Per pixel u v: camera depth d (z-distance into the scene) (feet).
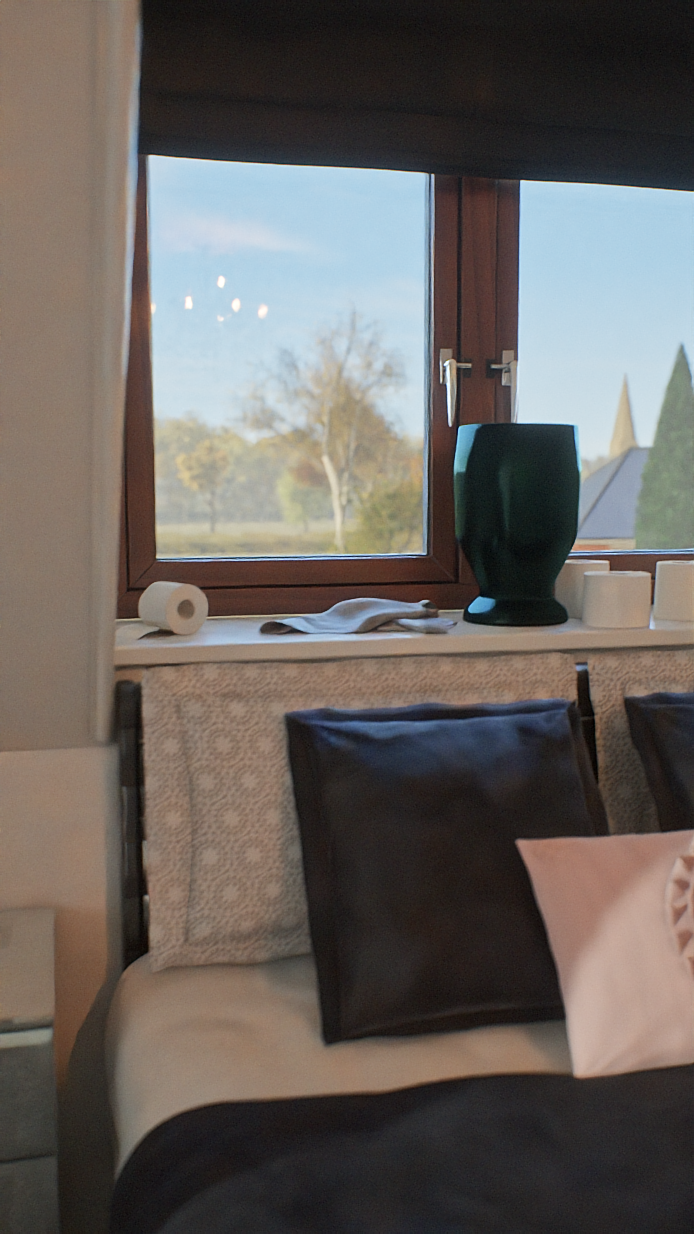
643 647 6.619
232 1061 4.541
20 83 3.101
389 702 5.646
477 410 7.442
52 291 3.652
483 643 6.262
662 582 6.961
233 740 5.421
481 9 7.022
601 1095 4.155
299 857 5.314
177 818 5.462
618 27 7.230
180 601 6.250
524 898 4.829
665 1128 3.921
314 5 6.776
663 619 6.970
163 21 6.502
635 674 6.160
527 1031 4.876
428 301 7.385
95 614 5.010
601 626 6.594
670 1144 3.831
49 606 4.940
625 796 6.038
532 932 4.776
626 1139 3.869
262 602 7.235
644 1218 3.456
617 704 6.112
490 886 4.825
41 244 3.509
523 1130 3.938
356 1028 4.648
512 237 7.419
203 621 6.353
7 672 5.281
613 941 4.539
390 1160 3.753
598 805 5.401
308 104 6.727
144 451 7.009
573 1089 4.211
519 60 6.994
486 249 7.348
